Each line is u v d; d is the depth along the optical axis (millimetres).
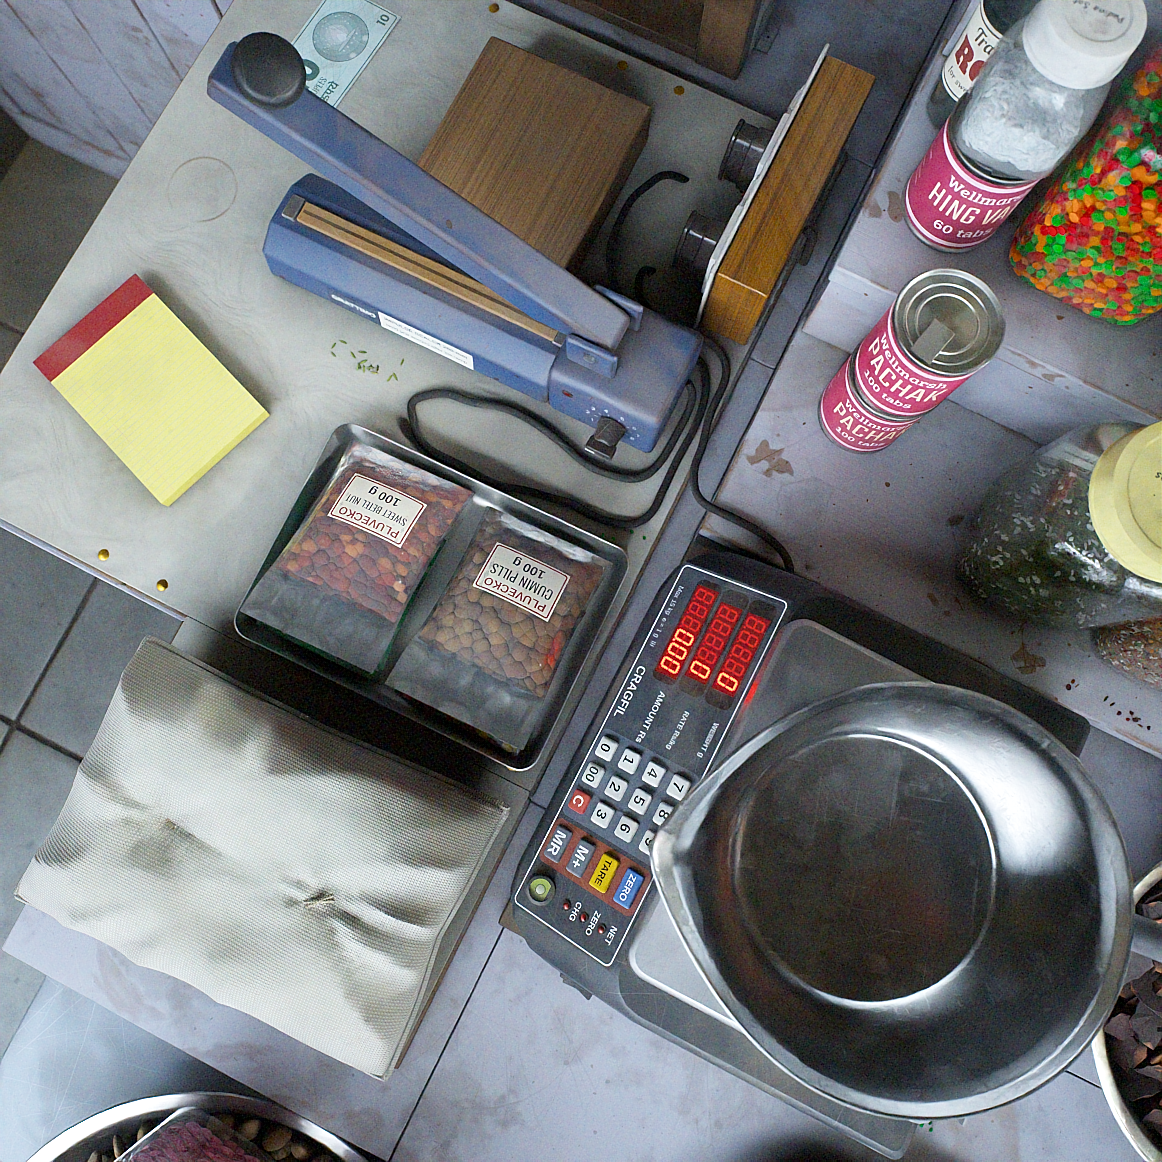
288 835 558
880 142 730
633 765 585
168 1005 632
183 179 709
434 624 615
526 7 746
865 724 523
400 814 566
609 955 551
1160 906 586
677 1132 622
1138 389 559
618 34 743
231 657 655
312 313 693
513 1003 634
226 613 660
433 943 586
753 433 663
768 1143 621
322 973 543
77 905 552
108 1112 640
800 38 743
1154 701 636
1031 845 500
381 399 684
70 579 1462
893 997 519
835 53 741
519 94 675
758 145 641
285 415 682
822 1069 434
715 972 434
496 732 596
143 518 670
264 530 669
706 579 613
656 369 617
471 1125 622
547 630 615
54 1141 636
